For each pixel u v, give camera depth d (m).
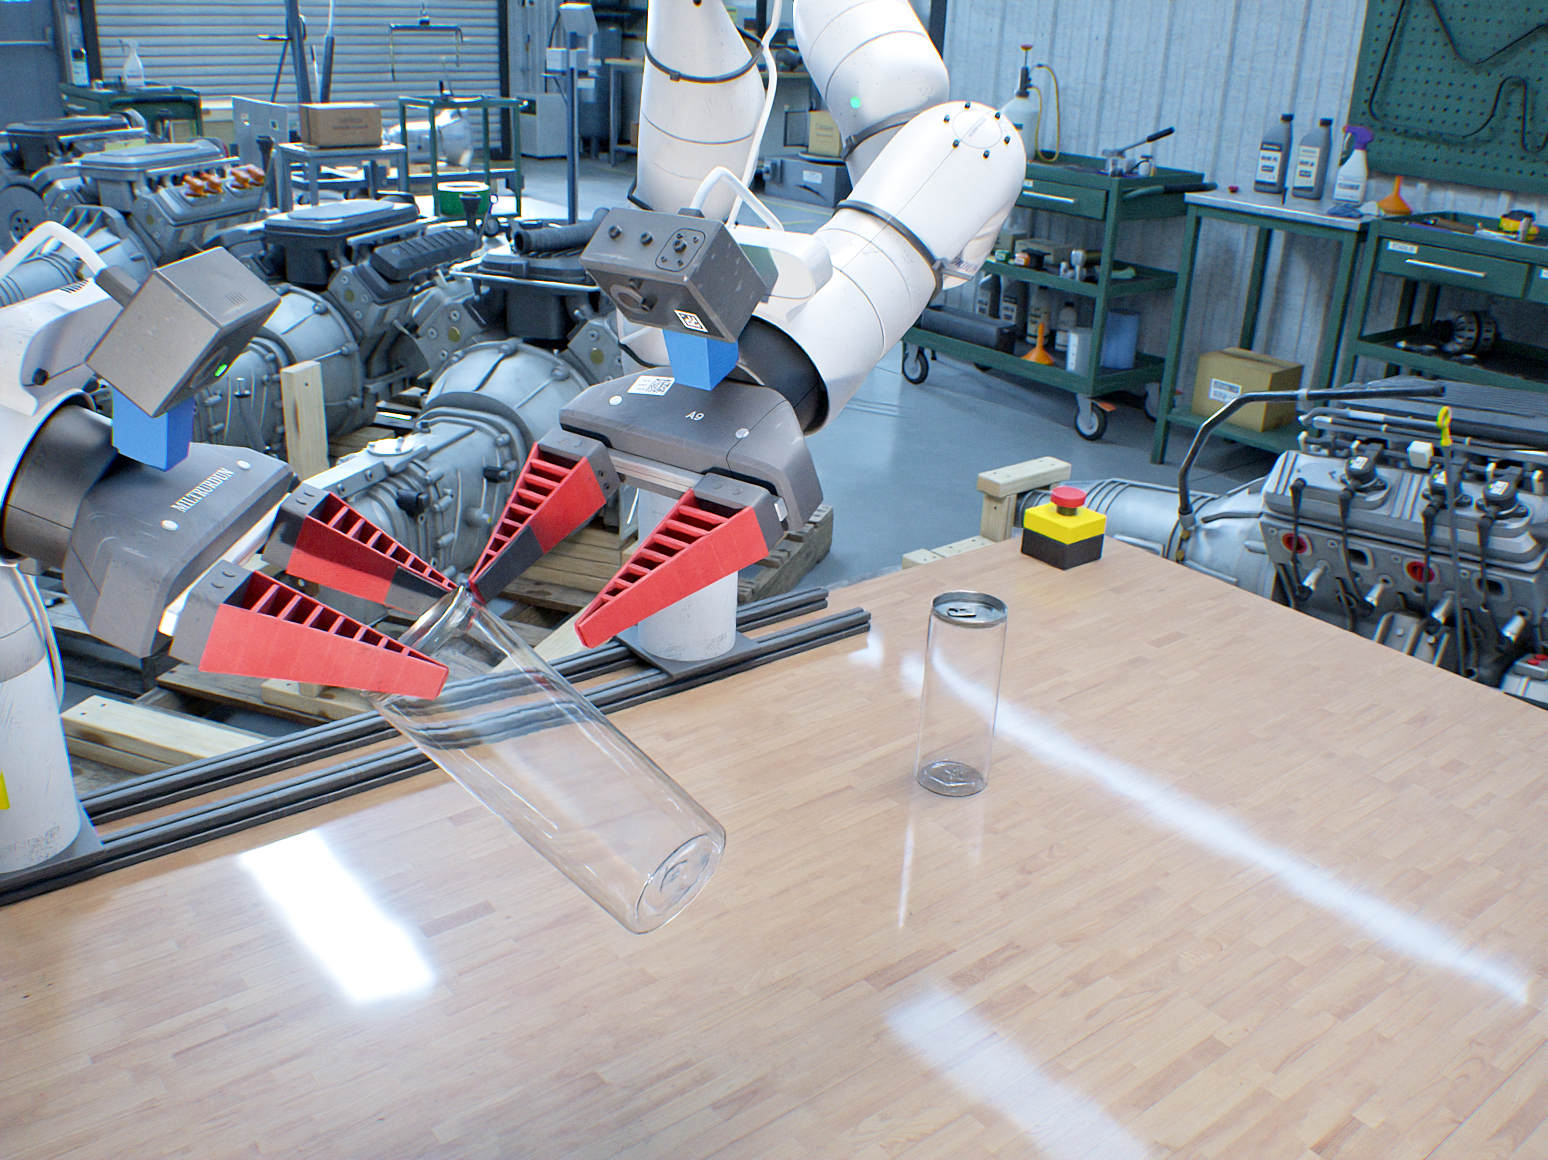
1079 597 1.485
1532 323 4.050
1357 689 1.305
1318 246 4.538
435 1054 0.809
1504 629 2.036
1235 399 2.398
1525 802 1.122
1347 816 1.093
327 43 9.297
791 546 3.471
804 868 1.002
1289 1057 0.833
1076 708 1.248
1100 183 4.490
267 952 0.888
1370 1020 0.867
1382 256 3.817
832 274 0.611
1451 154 4.087
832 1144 0.758
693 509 0.582
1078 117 5.156
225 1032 0.817
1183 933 0.946
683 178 1.000
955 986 0.887
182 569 0.477
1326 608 2.428
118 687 2.838
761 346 0.634
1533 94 3.862
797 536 3.494
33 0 9.661
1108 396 5.333
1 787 0.886
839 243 0.672
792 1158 0.747
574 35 7.953
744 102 0.967
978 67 5.471
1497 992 0.895
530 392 2.743
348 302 3.641
